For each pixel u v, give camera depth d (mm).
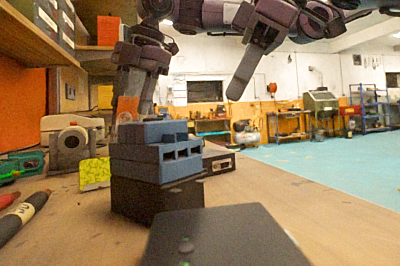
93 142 424
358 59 8346
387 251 134
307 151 5356
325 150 5337
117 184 208
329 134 7731
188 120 6030
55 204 240
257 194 239
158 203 174
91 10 1449
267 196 232
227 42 6902
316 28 551
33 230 185
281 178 289
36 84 1022
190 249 102
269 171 325
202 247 104
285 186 258
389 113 7989
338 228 162
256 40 299
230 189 259
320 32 558
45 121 773
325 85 7850
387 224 164
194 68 6538
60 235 174
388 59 8851
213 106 6607
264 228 118
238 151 5824
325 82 7860
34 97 998
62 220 201
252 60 301
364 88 8365
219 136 6527
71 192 278
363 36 6819
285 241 105
